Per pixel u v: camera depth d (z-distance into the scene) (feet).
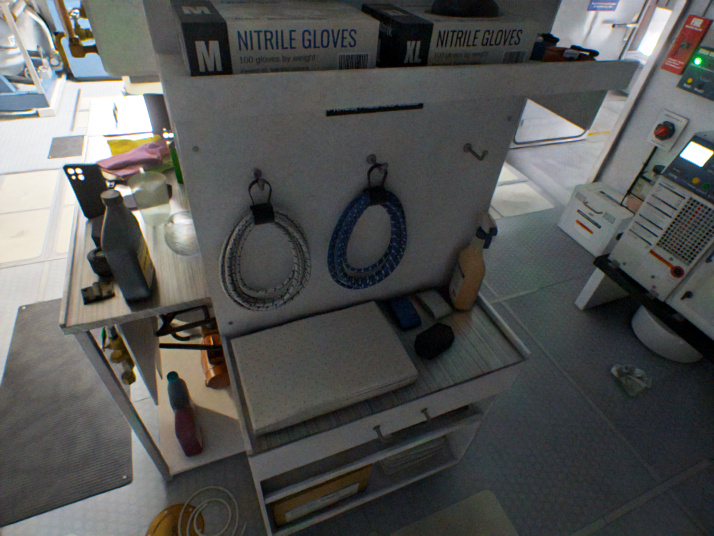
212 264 2.824
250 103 1.533
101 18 2.883
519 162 11.710
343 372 3.073
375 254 3.393
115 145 4.795
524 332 6.960
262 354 3.132
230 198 2.549
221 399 5.439
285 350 3.177
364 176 2.833
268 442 2.786
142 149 4.687
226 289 2.868
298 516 4.397
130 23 2.963
